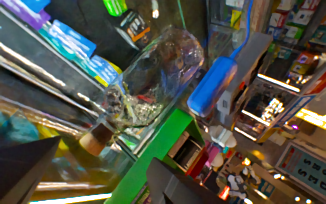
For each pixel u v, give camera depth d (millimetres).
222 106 366
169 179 73
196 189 64
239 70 305
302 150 3781
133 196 188
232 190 3098
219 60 205
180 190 66
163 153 198
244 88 327
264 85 2094
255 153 4083
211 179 1360
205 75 206
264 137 3610
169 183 72
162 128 212
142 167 199
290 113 2344
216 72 200
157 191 77
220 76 196
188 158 292
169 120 213
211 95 192
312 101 2062
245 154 4588
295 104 2070
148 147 207
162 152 199
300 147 3819
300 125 6862
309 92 1793
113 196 195
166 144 201
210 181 1347
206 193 64
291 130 3016
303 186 3550
